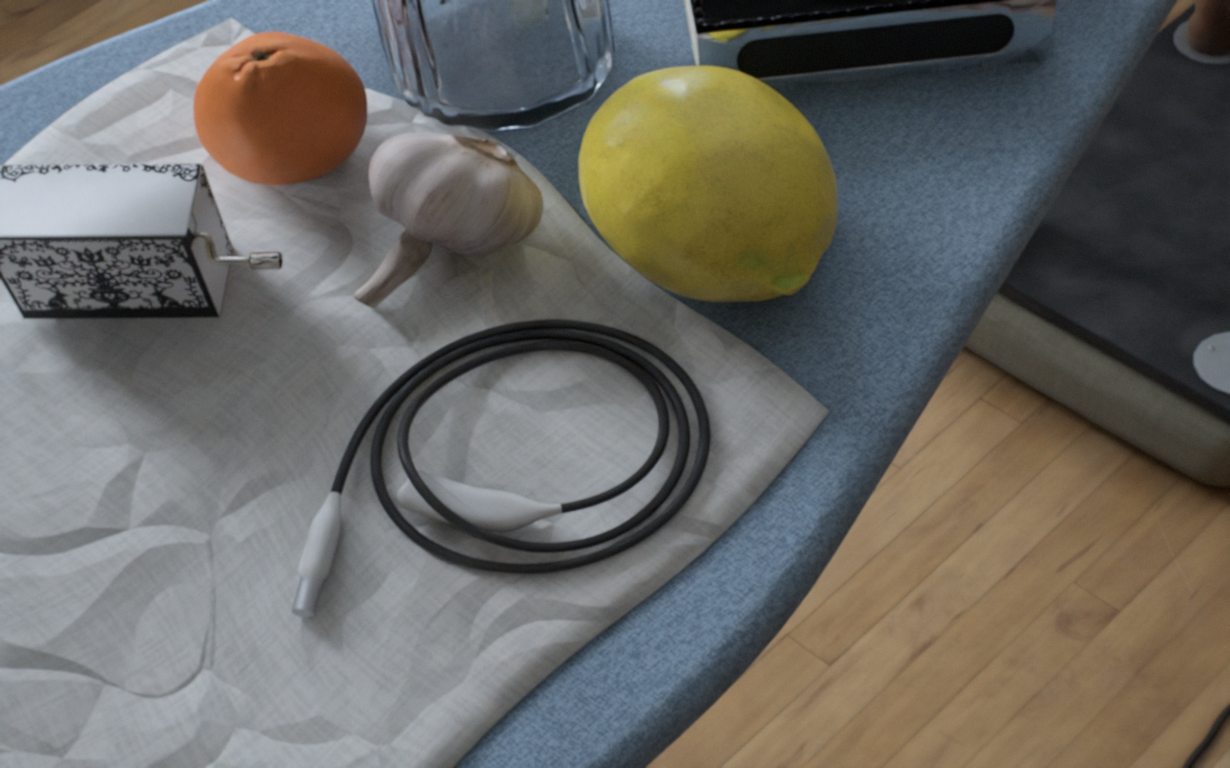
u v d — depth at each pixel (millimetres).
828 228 548
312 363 577
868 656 1430
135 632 521
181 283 573
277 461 554
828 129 624
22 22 1973
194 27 681
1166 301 1461
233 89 589
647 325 575
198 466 555
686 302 582
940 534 1493
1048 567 1466
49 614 527
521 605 516
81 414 571
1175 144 1564
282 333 585
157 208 558
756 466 539
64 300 583
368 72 659
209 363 580
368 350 578
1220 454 1426
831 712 1403
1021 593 1454
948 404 1571
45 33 1959
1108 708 1388
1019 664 1416
